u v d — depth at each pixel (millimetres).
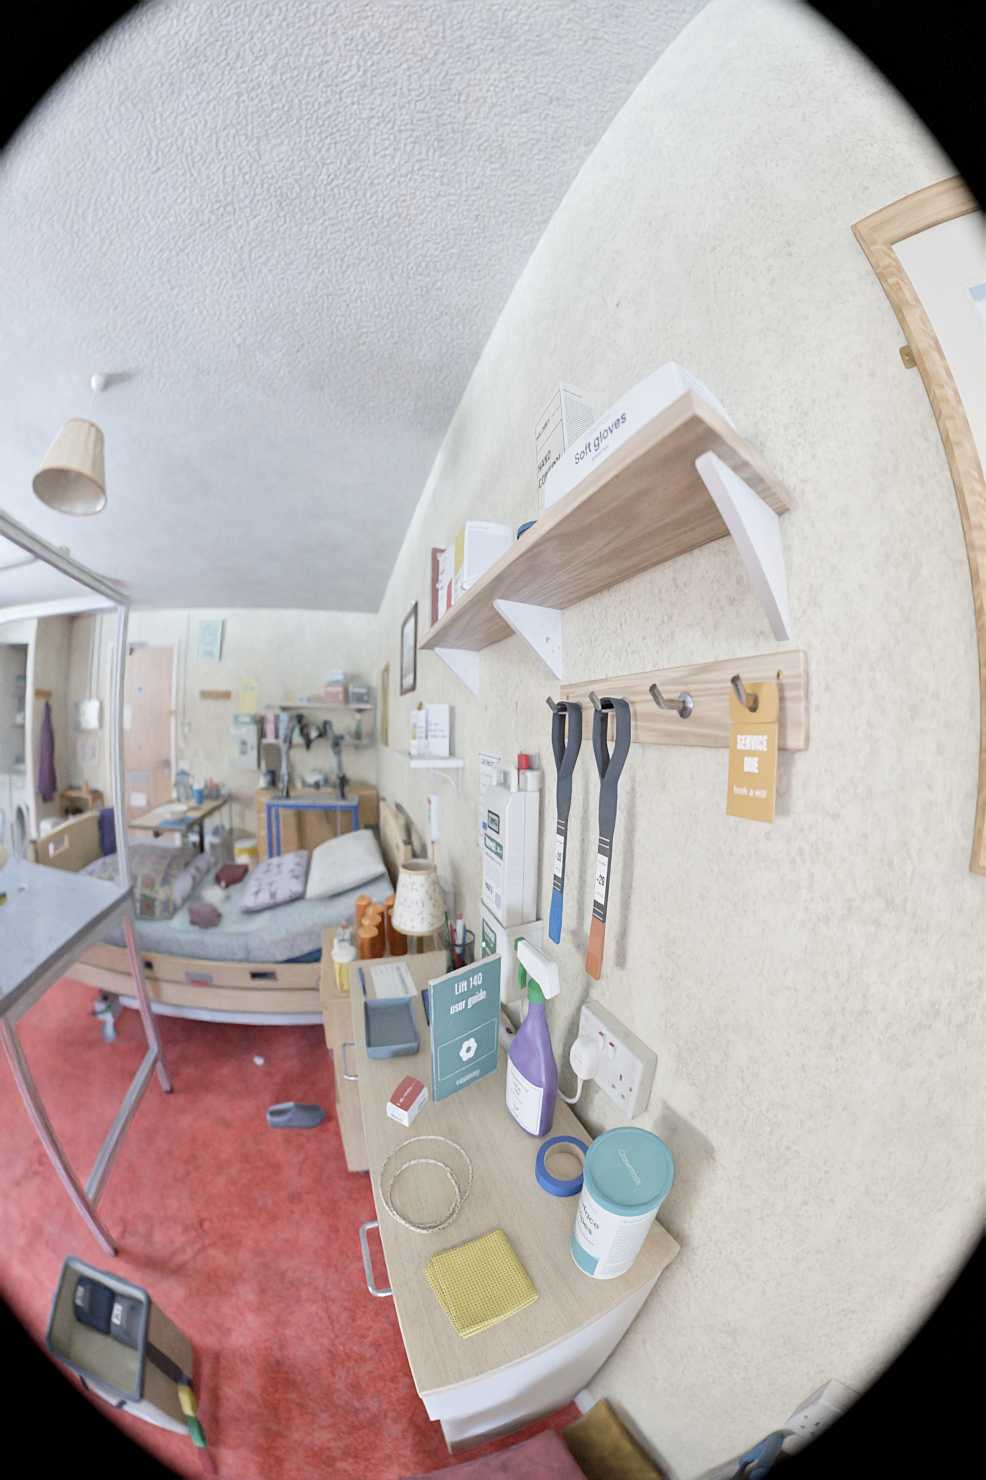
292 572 2773
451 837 1271
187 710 3318
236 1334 273
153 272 437
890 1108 91
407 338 947
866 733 183
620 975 467
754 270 203
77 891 830
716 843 338
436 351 1007
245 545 2203
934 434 82
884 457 136
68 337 397
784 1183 162
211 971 1247
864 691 185
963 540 79
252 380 975
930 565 114
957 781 98
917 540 122
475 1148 446
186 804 1960
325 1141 1097
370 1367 332
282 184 404
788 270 165
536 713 727
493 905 710
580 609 587
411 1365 138
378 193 495
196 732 3360
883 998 134
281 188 413
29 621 1911
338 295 757
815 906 218
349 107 283
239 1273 465
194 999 1204
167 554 2051
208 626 3376
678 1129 317
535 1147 442
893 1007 122
